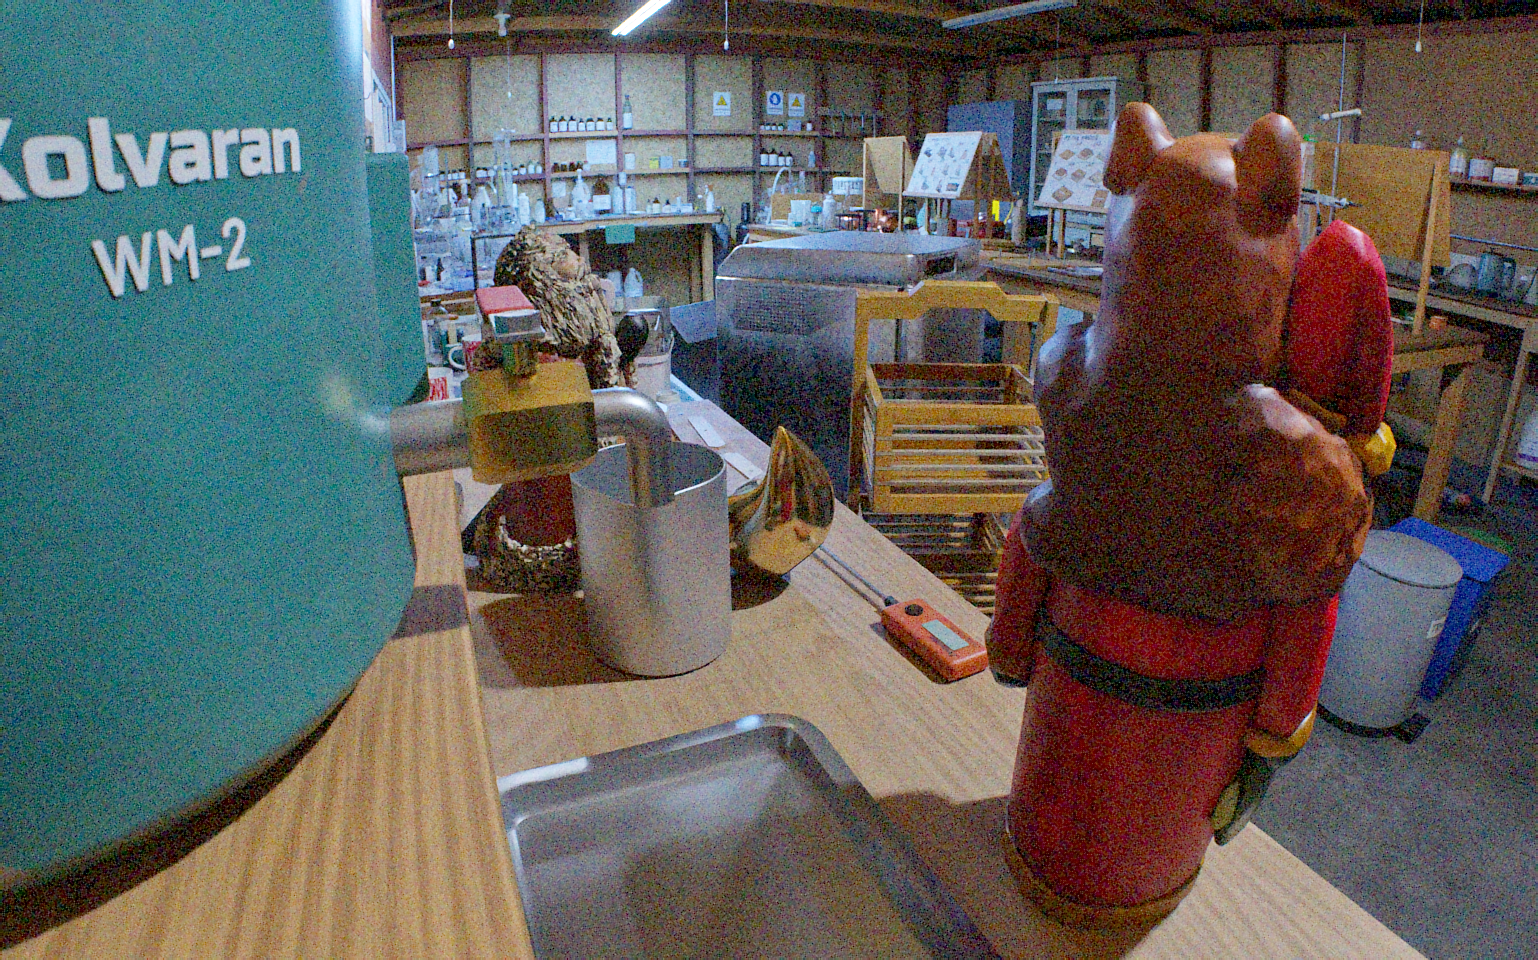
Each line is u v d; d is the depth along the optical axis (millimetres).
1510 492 3046
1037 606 273
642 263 6663
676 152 6455
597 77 5962
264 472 121
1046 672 265
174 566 104
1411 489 3070
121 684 97
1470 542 1731
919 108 7237
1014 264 2672
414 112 5452
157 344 97
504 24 4920
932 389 1347
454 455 184
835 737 396
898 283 2058
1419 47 2027
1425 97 3282
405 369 231
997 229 3860
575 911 286
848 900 296
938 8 4970
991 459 1348
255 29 104
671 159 6388
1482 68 2976
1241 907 275
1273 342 191
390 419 178
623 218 5788
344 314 145
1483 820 1289
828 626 497
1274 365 193
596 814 339
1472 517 2784
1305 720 234
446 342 1810
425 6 4598
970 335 2385
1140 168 203
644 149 6334
